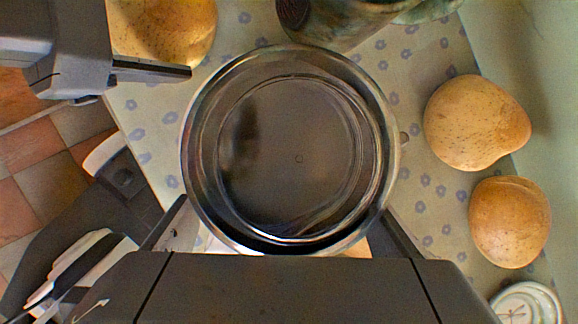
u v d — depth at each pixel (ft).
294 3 0.681
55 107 3.376
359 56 0.930
